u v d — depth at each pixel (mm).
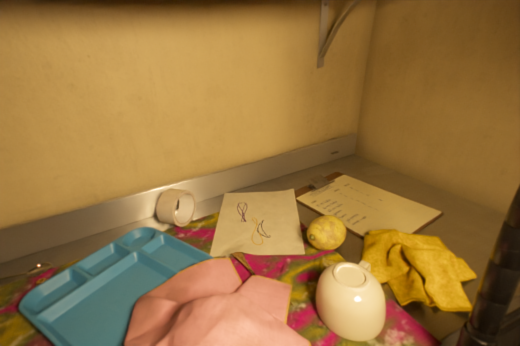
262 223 758
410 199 824
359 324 465
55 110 649
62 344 496
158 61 697
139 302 536
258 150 922
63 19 604
